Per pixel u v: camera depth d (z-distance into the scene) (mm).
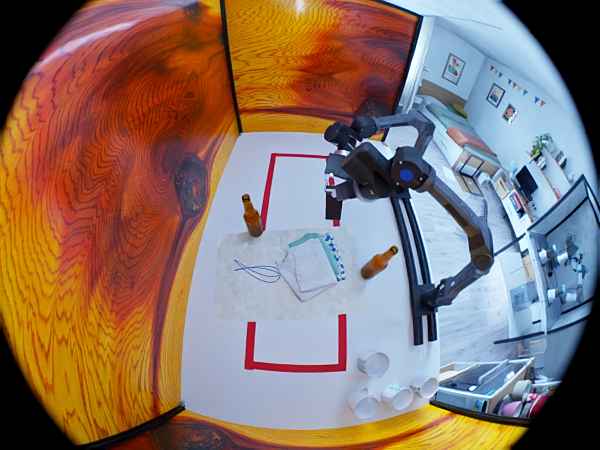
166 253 493
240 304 616
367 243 743
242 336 560
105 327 217
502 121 1579
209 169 767
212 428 317
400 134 2559
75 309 150
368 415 355
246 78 794
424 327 558
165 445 154
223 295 629
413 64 2007
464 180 2060
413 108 2997
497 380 342
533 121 812
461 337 1069
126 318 290
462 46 1350
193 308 596
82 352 132
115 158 258
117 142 252
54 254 122
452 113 2415
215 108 710
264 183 894
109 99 186
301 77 796
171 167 487
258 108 975
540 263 595
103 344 196
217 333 558
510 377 288
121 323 269
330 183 901
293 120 1052
